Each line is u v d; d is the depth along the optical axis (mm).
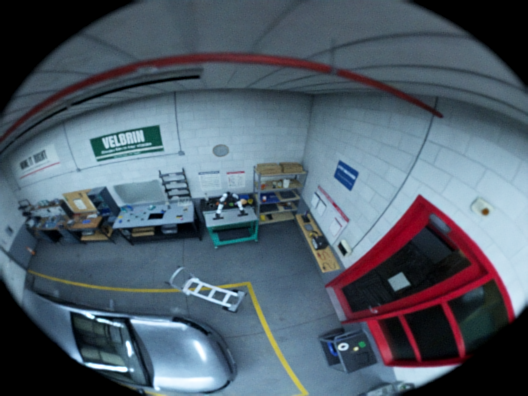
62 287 1286
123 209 2923
